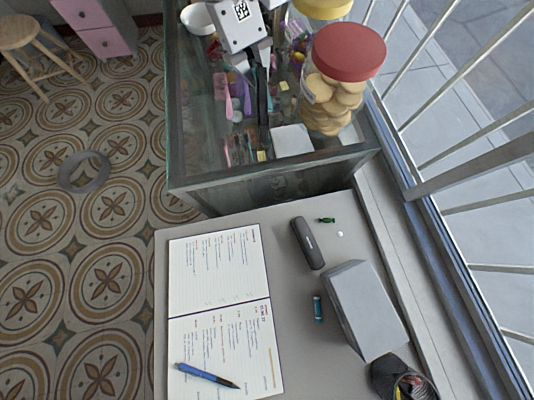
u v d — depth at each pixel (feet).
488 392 1.422
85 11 4.853
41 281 3.946
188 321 1.646
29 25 4.563
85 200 4.548
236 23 1.048
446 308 1.642
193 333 1.616
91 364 3.490
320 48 1.091
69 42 6.424
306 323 1.672
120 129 5.251
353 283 1.507
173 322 1.642
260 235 1.921
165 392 1.502
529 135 0.992
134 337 3.637
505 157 1.101
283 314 1.693
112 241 4.234
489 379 1.436
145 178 4.761
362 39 1.122
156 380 1.527
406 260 1.792
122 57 6.209
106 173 4.693
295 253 1.870
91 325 3.695
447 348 1.562
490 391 1.412
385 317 1.430
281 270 1.816
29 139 5.107
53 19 6.066
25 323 3.693
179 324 1.637
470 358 1.512
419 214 1.867
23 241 4.212
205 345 1.589
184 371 1.529
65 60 6.132
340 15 1.282
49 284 3.929
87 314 3.756
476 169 1.255
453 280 1.668
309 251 1.746
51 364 3.483
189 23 1.992
